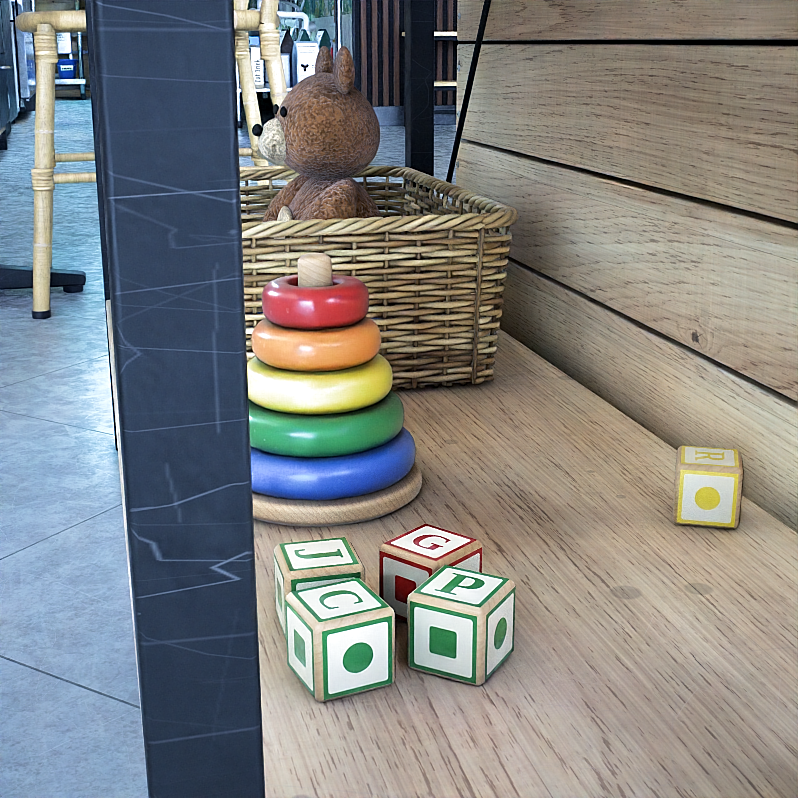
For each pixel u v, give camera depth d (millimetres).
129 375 225
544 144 966
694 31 714
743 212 689
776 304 649
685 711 450
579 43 932
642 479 691
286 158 1003
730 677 474
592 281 892
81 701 760
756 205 661
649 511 644
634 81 798
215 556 240
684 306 753
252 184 3554
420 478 663
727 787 403
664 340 786
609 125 842
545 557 587
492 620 466
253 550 243
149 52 210
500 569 574
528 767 416
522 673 479
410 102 1206
